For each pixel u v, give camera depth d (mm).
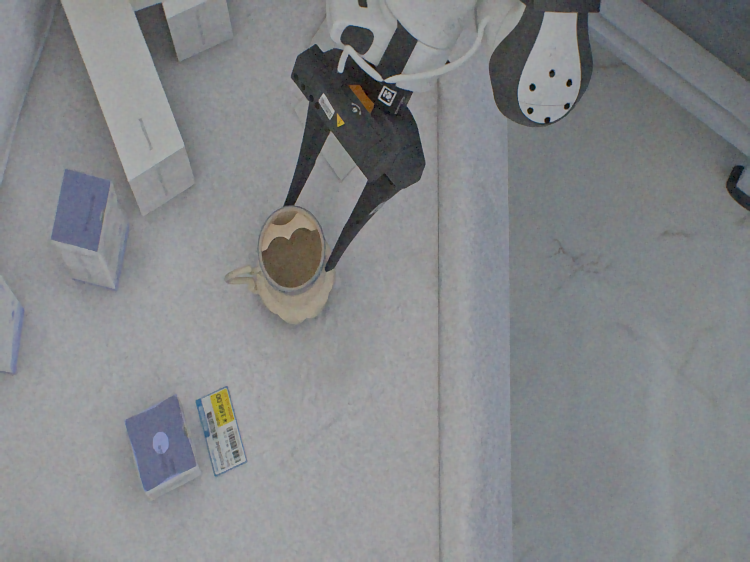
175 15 1961
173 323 2011
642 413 2752
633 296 2786
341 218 2030
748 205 2789
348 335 2006
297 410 1991
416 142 1852
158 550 1965
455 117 2028
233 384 1997
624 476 2735
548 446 2745
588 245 2802
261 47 2069
